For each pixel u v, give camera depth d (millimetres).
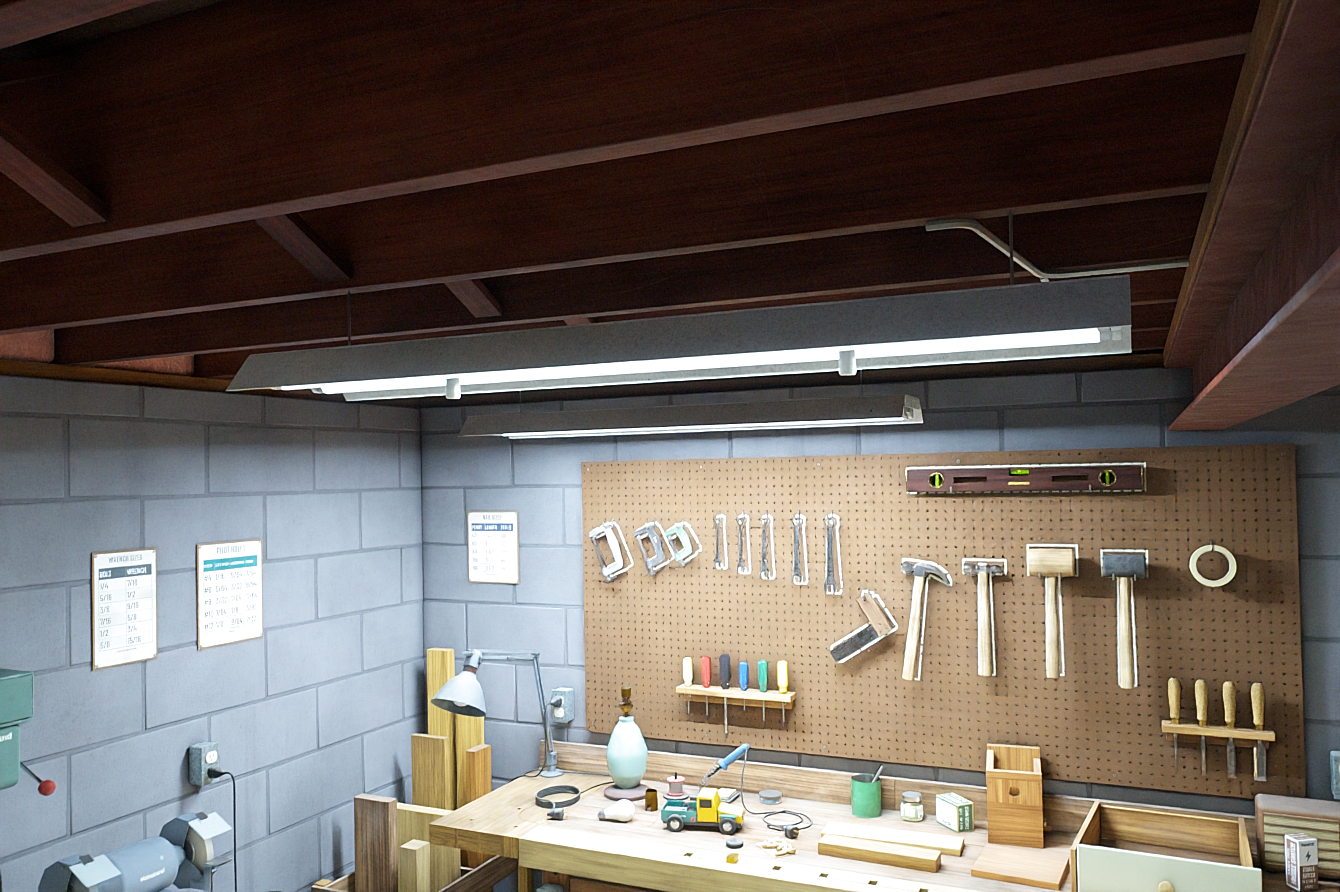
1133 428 2669
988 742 2787
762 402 2490
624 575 3265
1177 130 1079
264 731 2964
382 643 3437
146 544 2627
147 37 1160
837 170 1235
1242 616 2535
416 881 3024
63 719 2411
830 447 3012
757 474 3078
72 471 2448
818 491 2997
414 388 1671
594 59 913
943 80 783
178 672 2703
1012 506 2767
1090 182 1115
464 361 1347
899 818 2830
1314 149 806
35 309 1870
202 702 2769
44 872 2230
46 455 2391
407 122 1002
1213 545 2492
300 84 1061
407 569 3564
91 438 2495
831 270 1654
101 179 1191
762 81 846
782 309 1191
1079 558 2695
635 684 3244
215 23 1115
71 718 2429
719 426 2678
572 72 923
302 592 3114
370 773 3367
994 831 2623
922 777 2888
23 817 2318
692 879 2521
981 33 772
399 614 3521
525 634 3452
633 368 1410
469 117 970
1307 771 2496
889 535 2908
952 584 2832
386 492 3476
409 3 1002
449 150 980
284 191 1069
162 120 1148
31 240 1243
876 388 2955
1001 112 1155
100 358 2399
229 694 2852
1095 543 2679
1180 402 2623
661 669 3206
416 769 3387
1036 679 2737
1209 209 1075
